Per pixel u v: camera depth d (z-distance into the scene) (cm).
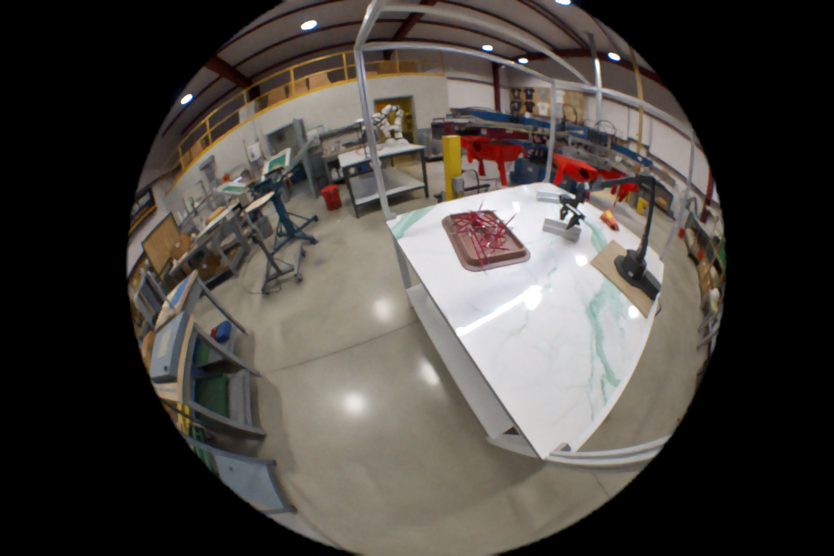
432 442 72.9
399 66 343.0
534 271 61.5
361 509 32.9
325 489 40.3
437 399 93.0
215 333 94.4
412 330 130.5
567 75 367.9
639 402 44.5
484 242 67.9
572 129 134.0
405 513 34.0
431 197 296.9
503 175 221.7
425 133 447.1
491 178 357.2
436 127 180.0
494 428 60.2
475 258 64.6
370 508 34.8
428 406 90.1
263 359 108.8
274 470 38.1
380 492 46.0
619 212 244.7
